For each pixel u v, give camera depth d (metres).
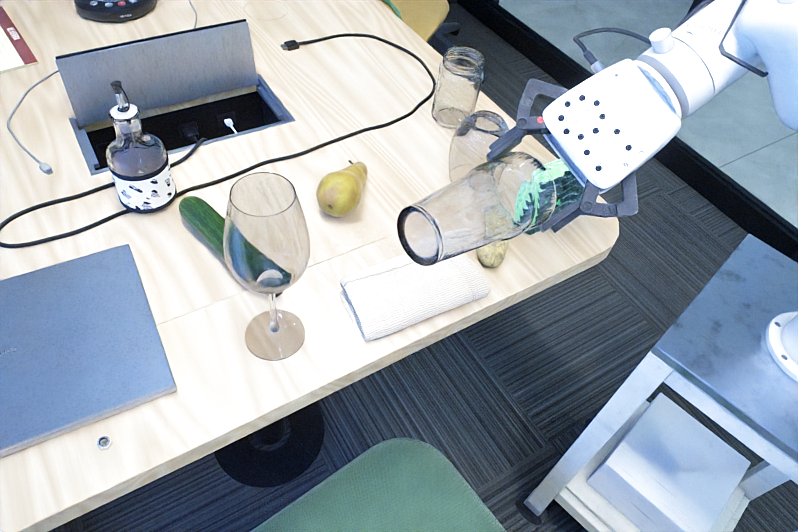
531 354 1.569
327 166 0.880
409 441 0.921
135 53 0.885
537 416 1.452
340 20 1.170
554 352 1.580
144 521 1.214
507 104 2.336
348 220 0.810
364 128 0.940
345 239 0.785
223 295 0.708
